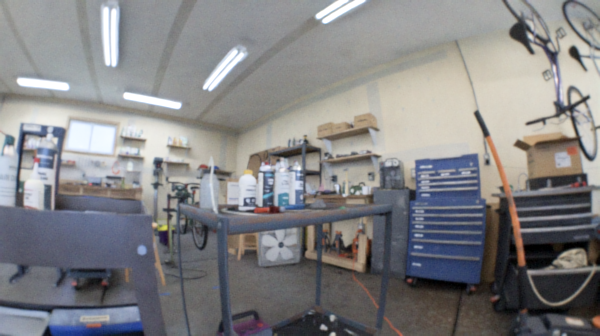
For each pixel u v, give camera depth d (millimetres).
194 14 1587
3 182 173
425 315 1038
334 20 1700
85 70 1942
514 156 1264
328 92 3192
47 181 287
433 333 824
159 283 1507
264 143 4470
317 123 3335
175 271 1865
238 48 2192
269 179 845
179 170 4372
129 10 1273
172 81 2854
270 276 2008
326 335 840
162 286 1462
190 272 1907
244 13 1677
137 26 1533
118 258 182
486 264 1302
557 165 634
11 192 197
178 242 634
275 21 1822
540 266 657
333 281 1863
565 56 624
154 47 1965
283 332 875
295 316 999
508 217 836
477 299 1016
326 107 3208
